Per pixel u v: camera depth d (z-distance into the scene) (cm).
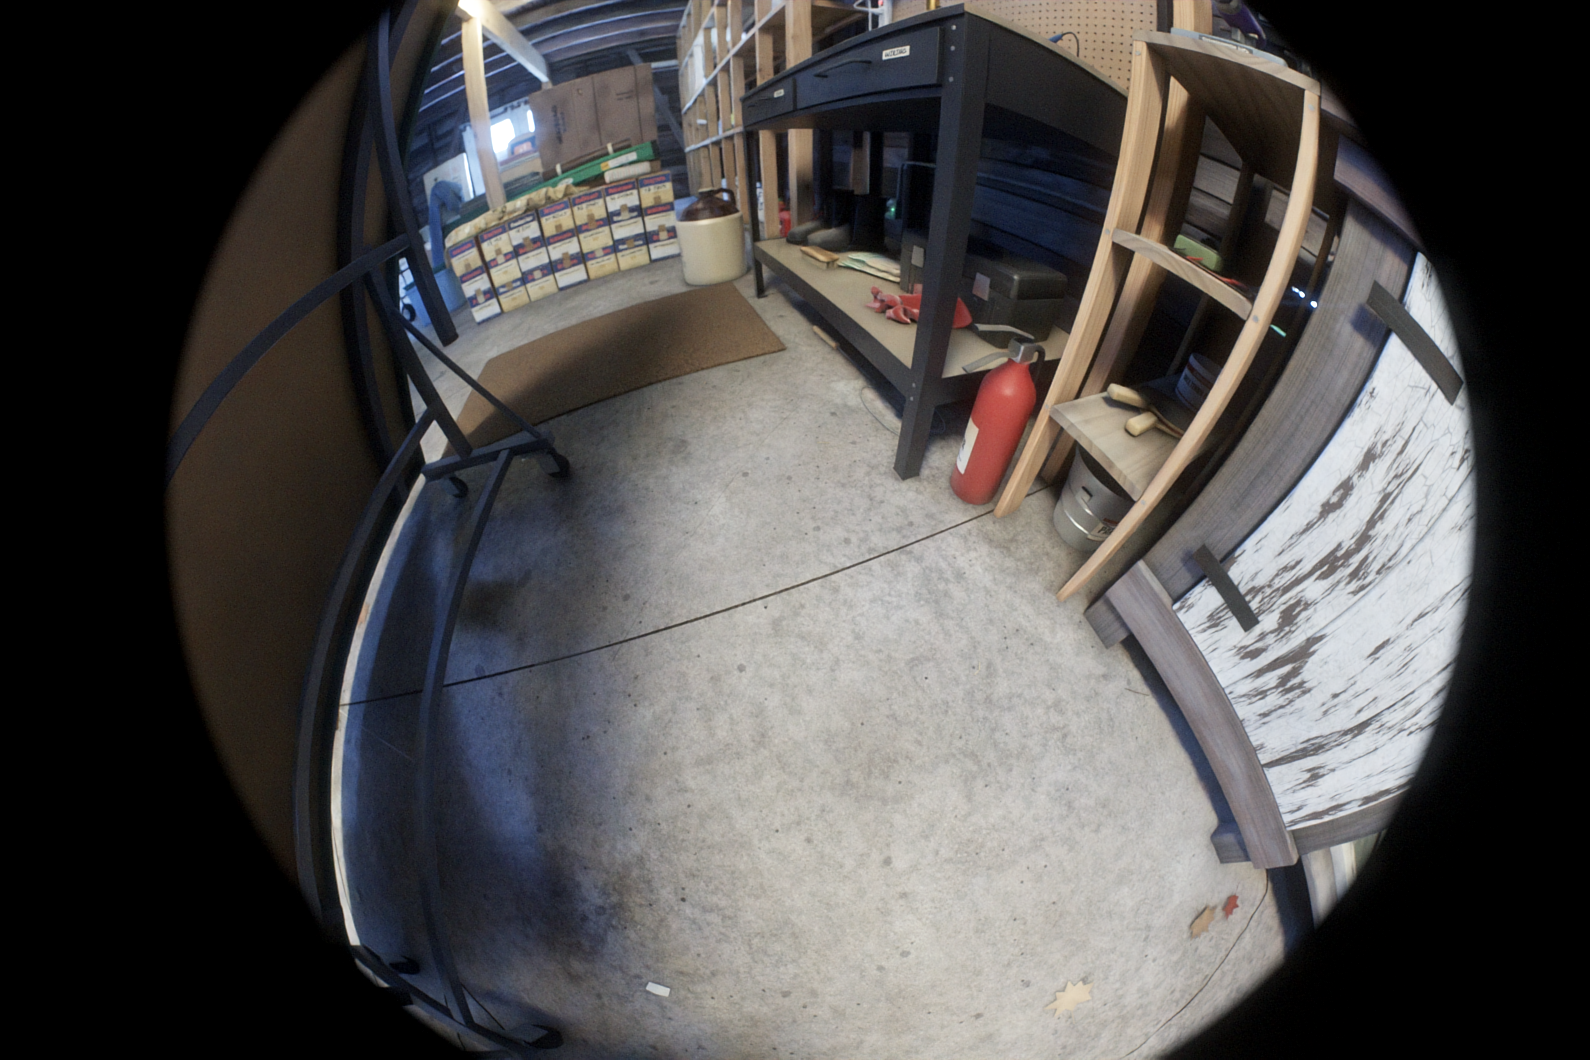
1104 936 23.5
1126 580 50.1
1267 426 24.6
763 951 29.6
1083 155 53.3
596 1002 17.5
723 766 49.0
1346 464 14.2
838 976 26.7
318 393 31.8
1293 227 11.4
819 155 202.1
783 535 76.4
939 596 67.5
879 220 117.7
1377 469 10.2
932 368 64.4
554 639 60.4
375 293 36.6
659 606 66.1
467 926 19.5
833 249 123.7
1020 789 44.7
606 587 68.2
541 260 177.7
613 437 96.6
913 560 72.5
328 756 24.7
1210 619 35.1
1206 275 24.4
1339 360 13.0
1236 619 30.7
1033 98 30.5
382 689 45.5
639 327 140.8
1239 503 30.5
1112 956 19.9
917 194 148.4
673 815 43.3
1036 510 79.9
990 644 61.1
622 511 80.2
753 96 82.6
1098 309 43.0
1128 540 73.8
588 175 185.0
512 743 46.5
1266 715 24.0
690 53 243.2
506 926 23.1
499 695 51.7
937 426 97.9
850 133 162.1
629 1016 17.1
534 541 74.6
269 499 20.9
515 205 146.1
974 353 75.0
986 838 40.3
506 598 64.9
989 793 44.9
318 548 36.9
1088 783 43.1
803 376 112.7
